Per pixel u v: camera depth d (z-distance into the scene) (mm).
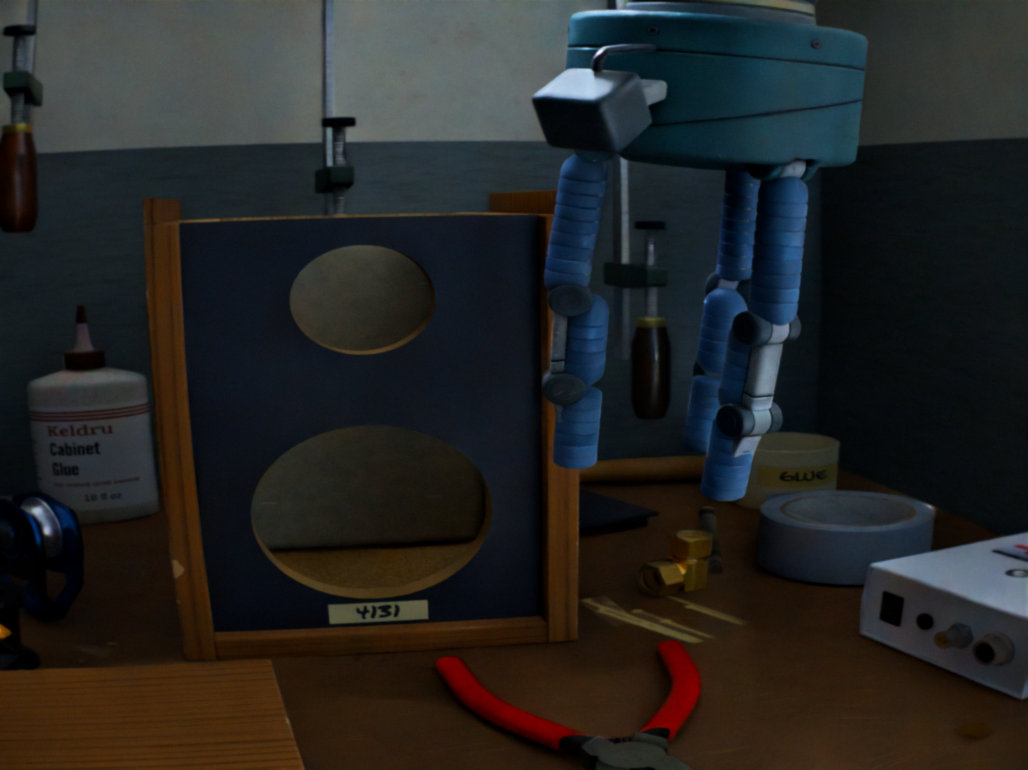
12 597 583
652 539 858
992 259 878
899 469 1035
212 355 598
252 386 605
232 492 616
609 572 782
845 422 1124
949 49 887
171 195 997
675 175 1091
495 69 1033
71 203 979
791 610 696
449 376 622
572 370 451
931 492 986
